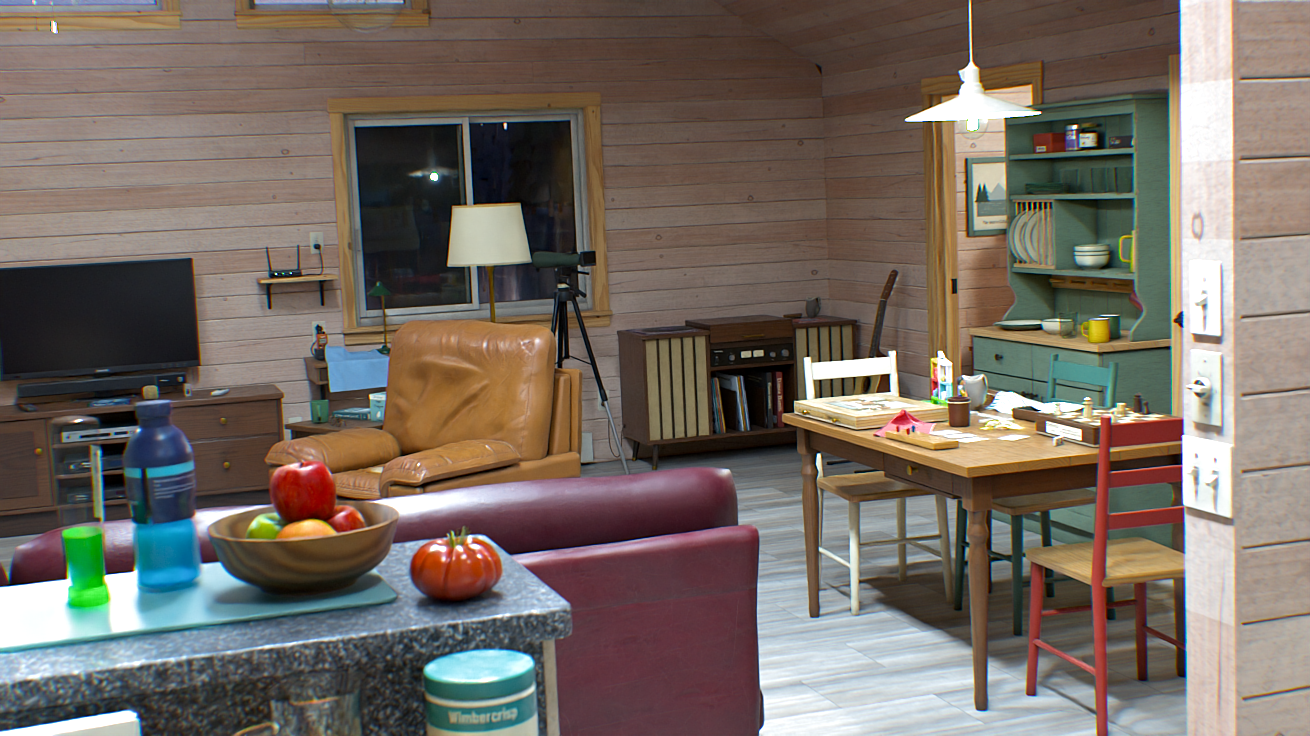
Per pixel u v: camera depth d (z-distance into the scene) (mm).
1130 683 4941
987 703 4749
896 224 8862
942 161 8432
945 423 5418
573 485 3460
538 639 1799
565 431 6648
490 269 7713
